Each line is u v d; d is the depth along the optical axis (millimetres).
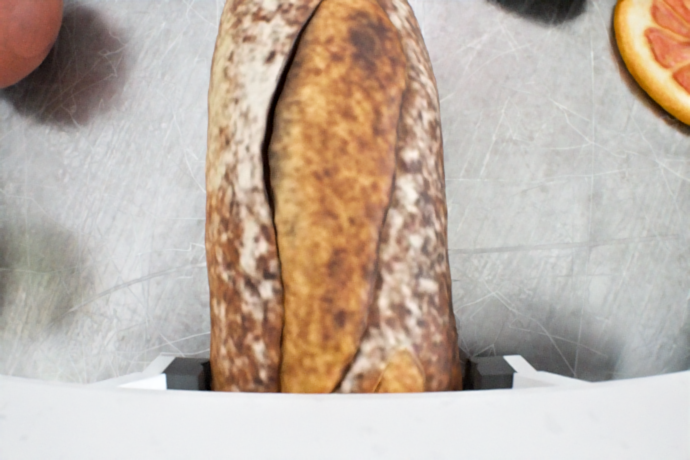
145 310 177
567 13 167
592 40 165
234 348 132
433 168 138
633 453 68
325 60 131
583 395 91
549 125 164
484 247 164
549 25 167
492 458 72
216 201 140
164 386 131
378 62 132
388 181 128
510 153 165
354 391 121
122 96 186
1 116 194
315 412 89
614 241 158
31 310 183
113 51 188
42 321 182
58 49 192
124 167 183
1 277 187
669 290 154
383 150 129
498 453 73
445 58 171
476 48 170
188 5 186
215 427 82
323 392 121
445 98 170
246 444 77
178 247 177
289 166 127
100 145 185
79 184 185
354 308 123
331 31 133
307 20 136
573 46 165
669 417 77
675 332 152
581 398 89
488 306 162
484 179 166
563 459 69
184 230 177
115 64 188
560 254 160
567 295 159
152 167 181
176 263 177
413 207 131
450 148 168
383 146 129
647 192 158
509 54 168
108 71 188
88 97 188
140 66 186
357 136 128
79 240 183
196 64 183
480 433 79
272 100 135
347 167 126
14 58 158
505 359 142
